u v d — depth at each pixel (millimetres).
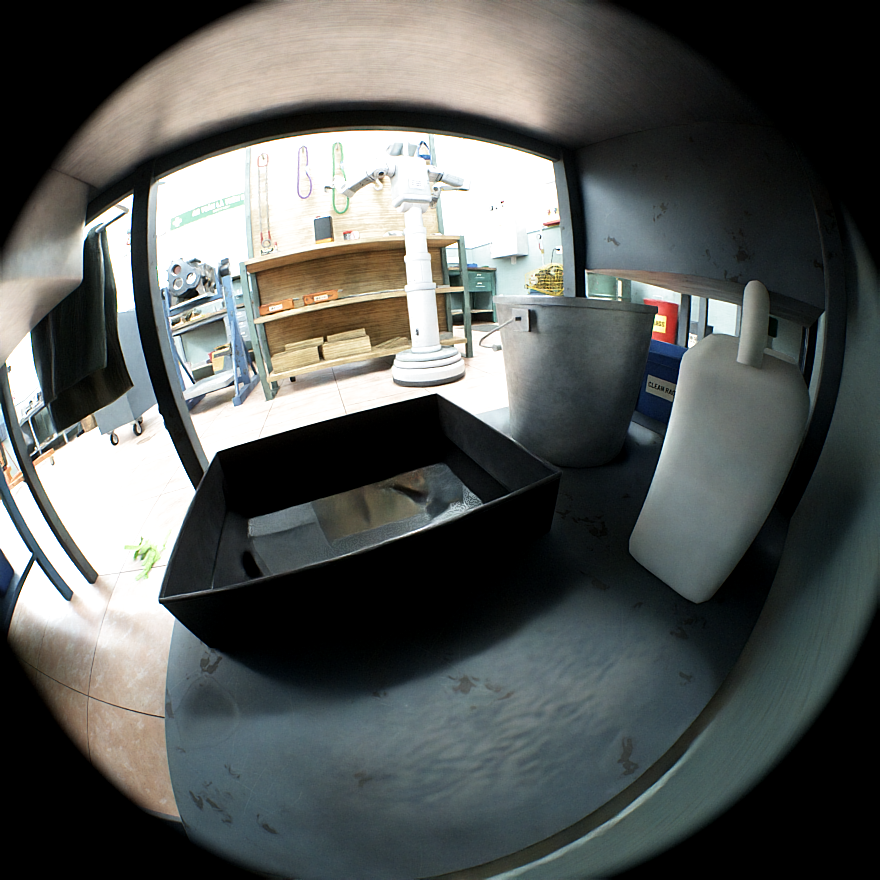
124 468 948
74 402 308
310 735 127
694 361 157
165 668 240
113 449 1242
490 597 247
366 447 503
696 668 123
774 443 104
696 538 176
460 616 232
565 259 549
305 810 62
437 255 1888
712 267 277
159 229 2081
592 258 516
